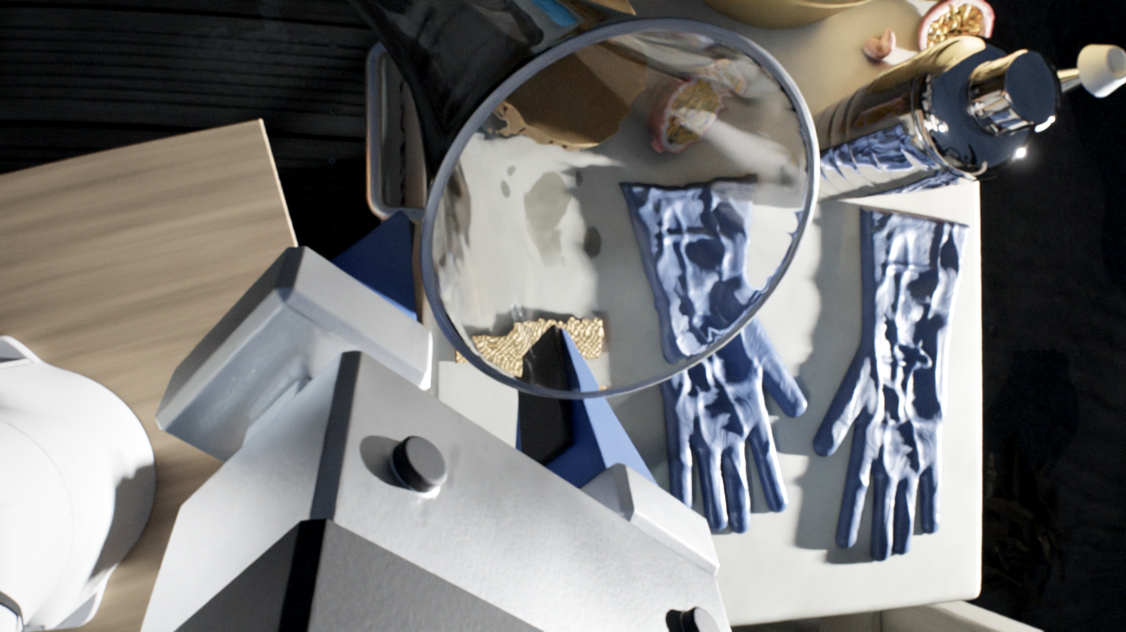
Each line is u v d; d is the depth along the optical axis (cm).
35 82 101.8
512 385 13.8
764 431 67.2
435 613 7.6
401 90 87.2
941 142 50.7
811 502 69.2
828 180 62.7
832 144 60.0
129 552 54.5
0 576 31.3
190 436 10.8
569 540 10.0
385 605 7.2
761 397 67.3
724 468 66.7
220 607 7.6
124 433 52.4
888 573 71.0
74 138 103.0
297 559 7.0
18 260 53.0
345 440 8.2
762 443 67.1
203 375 10.3
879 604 70.8
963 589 73.0
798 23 67.0
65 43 102.8
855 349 70.4
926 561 72.0
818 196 66.1
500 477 9.8
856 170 58.7
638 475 13.3
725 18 67.7
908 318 71.0
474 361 13.3
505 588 8.6
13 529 32.9
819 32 69.9
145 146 55.1
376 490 8.1
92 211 54.2
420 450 8.7
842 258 70.2
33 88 101.7
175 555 9.7
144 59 105.3
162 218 55.3
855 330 70.5
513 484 9.9
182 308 55.6
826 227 69.9
